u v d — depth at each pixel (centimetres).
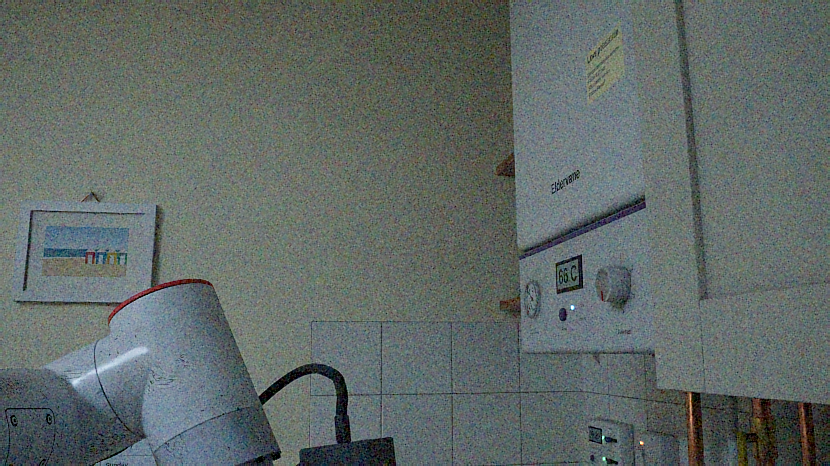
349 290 139.4
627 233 66.4
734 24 47.8
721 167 49.0
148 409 43.6
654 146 57.1
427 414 137.5
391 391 137.0
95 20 139.5
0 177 130.6
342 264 140.1
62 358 45.8
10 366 125.0
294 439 132.2
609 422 127.8
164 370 43.7
